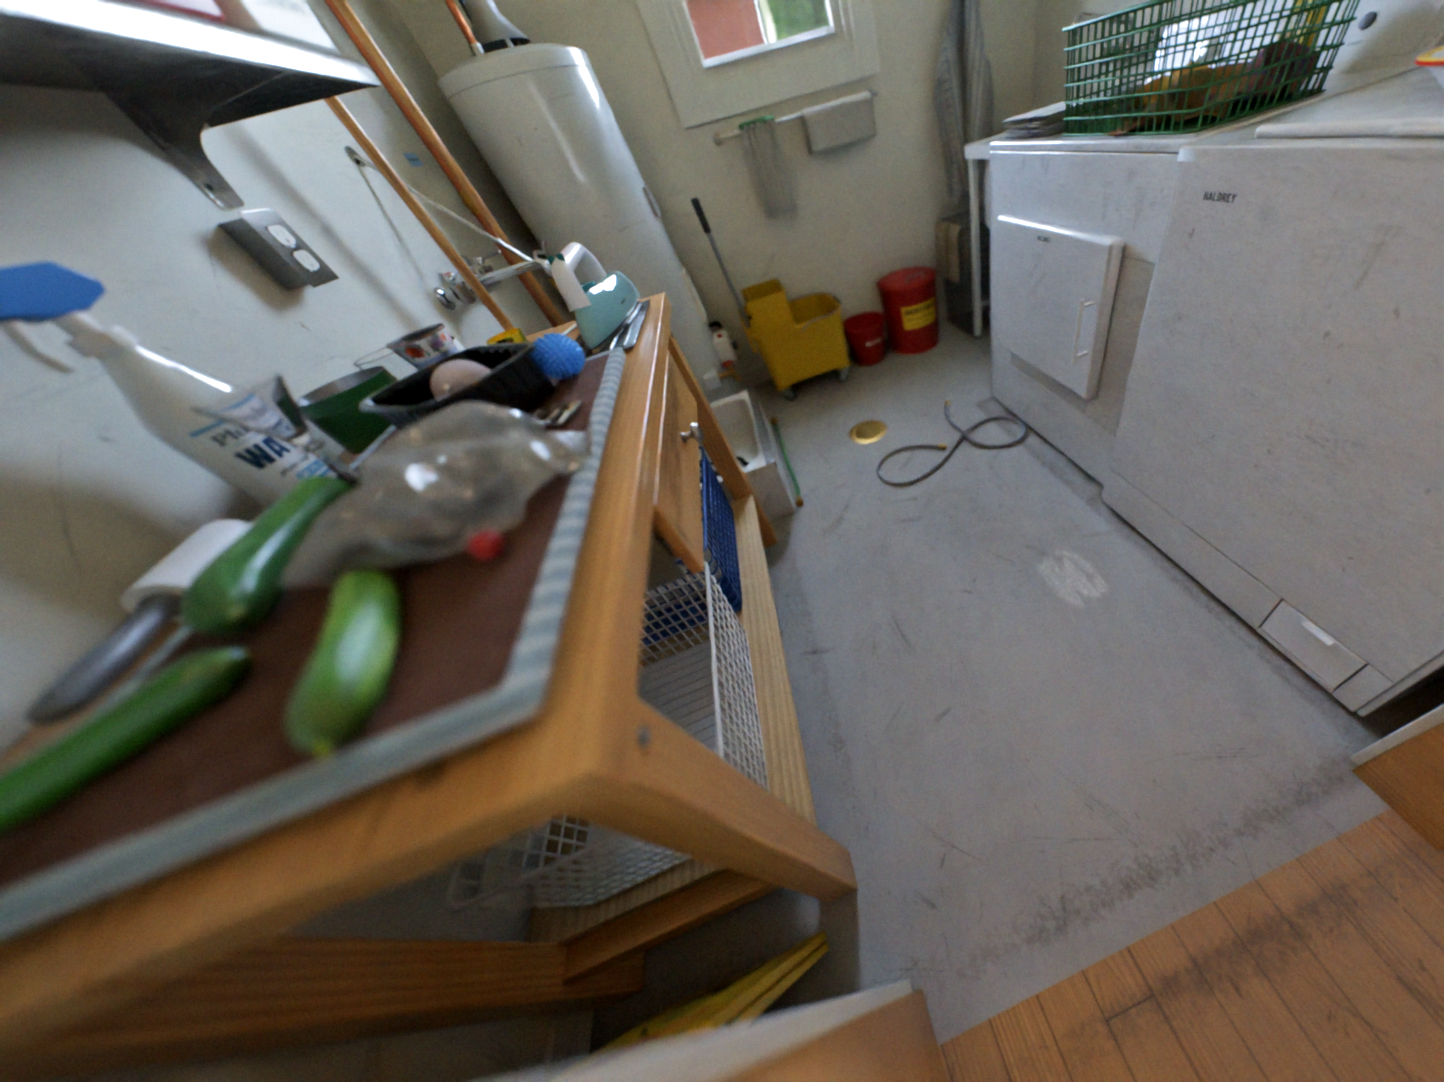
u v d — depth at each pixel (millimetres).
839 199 2093
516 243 1608
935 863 821
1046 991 682
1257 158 663
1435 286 540
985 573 1261
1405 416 609
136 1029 319
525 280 1467
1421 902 668
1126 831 797
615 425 555
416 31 1435
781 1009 727
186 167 651
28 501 418
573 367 608
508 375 523
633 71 1637
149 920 232
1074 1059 631
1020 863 796
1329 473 724
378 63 1019
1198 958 674
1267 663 945
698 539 587
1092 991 673
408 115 1177
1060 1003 671
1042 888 766
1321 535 771
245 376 627
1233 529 935
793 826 595
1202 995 648
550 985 622
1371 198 565
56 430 449
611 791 259
